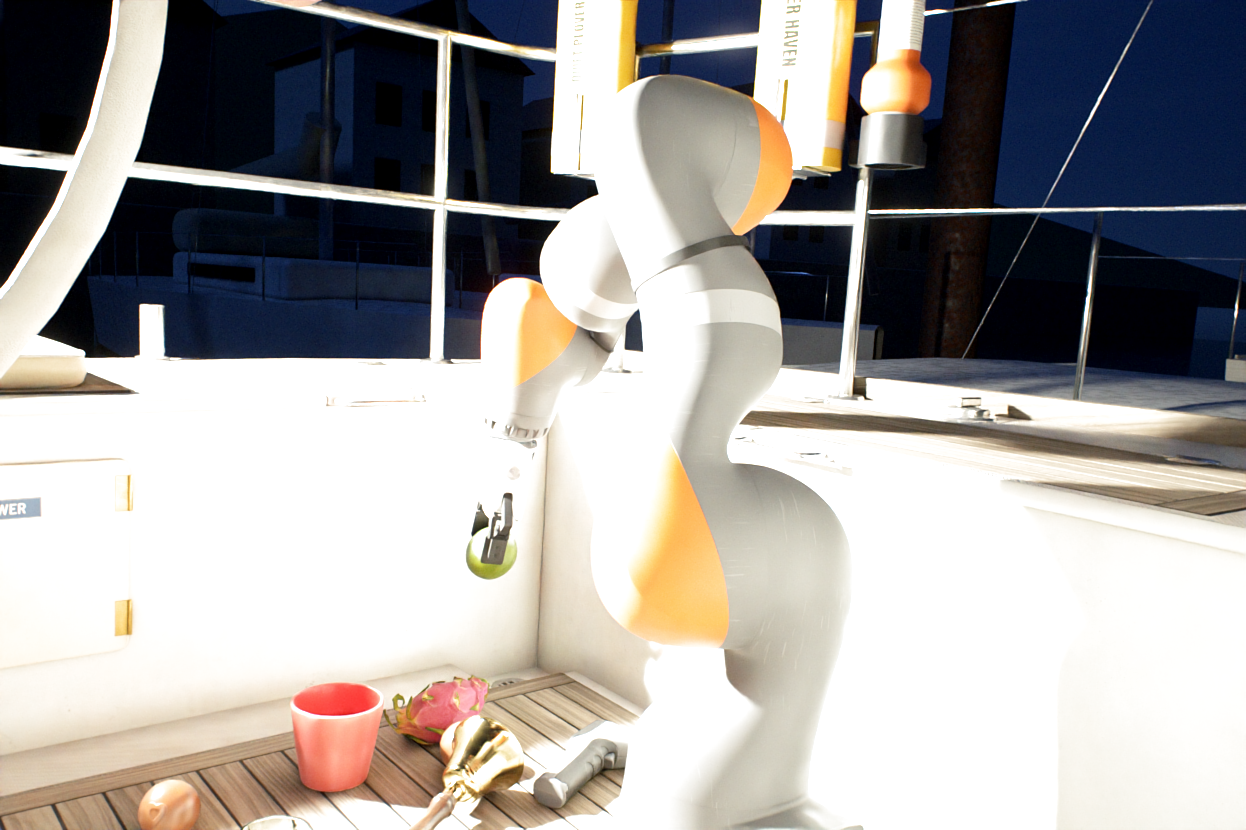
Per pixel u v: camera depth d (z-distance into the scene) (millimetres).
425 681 1604
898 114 1598
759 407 1614
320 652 1544
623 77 1921
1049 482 1081
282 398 1446
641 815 975
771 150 1082
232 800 1229
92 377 1460
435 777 1306
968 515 1118
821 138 1680
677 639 937
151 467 1369
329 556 1531
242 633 1471
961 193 7328
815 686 961
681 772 950
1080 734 1032
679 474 932
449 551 1650
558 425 1706
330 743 1237
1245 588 912
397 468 1576
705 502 920
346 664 1572
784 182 1111
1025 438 1422
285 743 1378
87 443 1320
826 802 1288
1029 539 1065
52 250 647
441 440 1614
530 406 1390
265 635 1491
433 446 1607
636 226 1032
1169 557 960
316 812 1212
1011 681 1087
